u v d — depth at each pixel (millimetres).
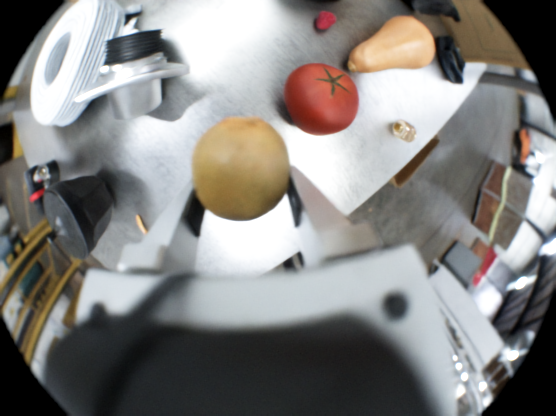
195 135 141
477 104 795
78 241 83
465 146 1097
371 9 79
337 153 171
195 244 75
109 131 114
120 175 140
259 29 98
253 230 201
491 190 1260
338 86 93
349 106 97
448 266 2080
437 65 111
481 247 2766
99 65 57
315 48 113
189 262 66
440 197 1383
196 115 132
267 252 221
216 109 133
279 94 135
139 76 62
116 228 169
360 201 205
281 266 1384
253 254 220
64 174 110
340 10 86
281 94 135
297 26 99
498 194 1086
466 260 1701
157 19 66
